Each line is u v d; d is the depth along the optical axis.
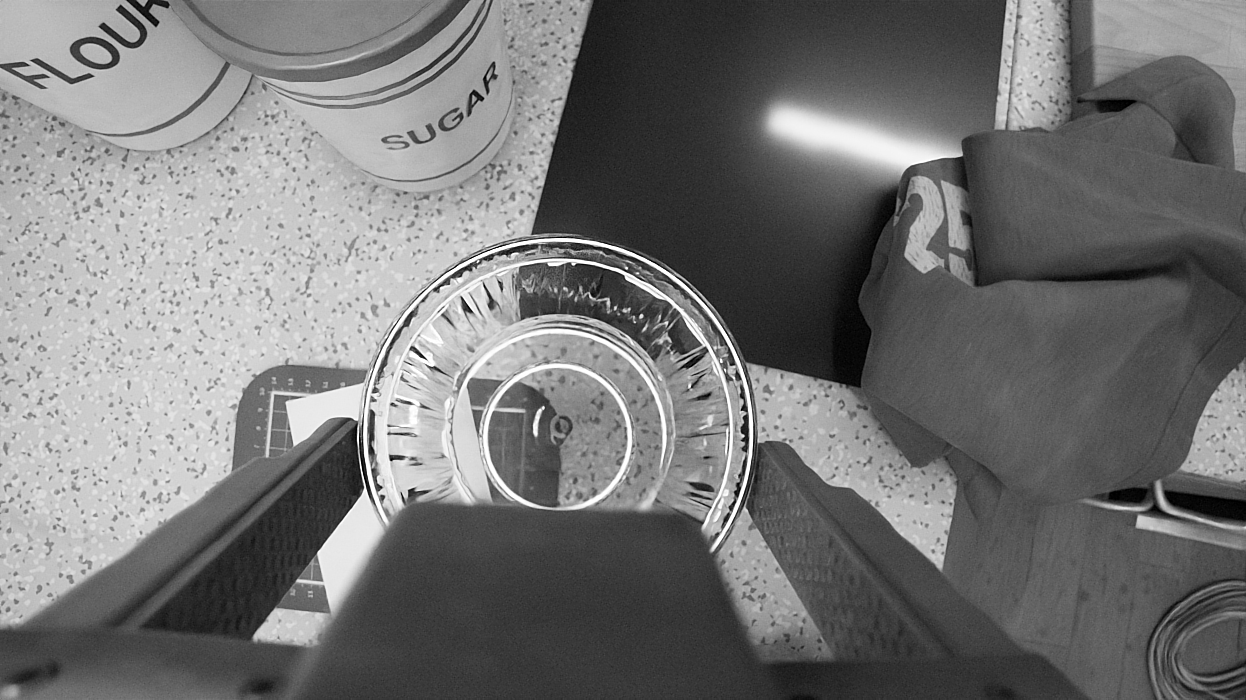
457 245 0.362
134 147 0.350
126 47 0.276
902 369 0.321
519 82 0.375
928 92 0.386
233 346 0.349
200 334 0.349
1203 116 0.348
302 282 0.355
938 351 0.314
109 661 0.064
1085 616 1.267
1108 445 0.364
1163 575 1.286
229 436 0.343
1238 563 1.298
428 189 0.358
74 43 0.258
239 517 0.122
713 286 0.364
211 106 0.345
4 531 0.330
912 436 0.339
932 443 0.337
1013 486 0.353
